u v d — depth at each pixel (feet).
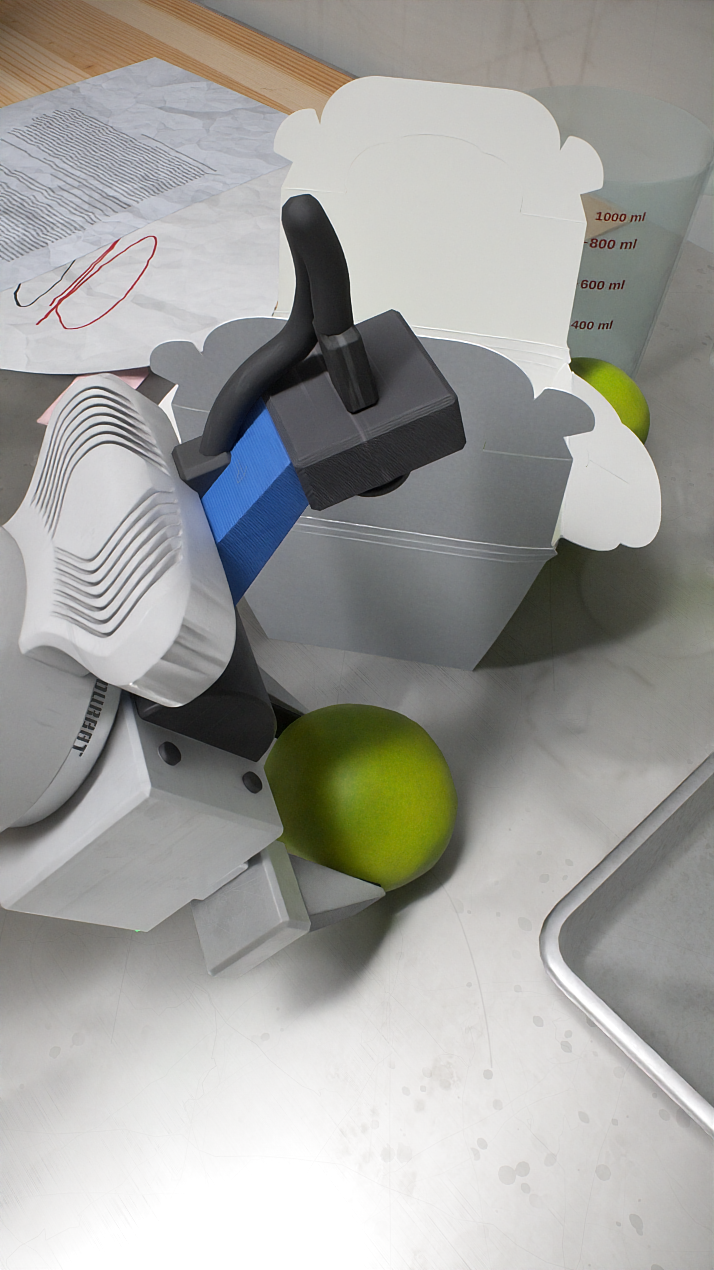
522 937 1.114
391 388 0.634
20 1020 1.039
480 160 1.187
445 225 1.249
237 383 0.645
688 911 1.133
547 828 1.205
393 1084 1.007
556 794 1.236
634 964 1.091
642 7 1.992
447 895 1.145
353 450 0.621
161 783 0.705
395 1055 1.027
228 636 0.606
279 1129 0.976
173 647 0.573
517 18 2.253
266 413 0.663
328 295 0.562
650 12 1.984
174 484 0.665
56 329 1.868
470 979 1.081
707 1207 0.935
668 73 2.027
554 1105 0.997
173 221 2.128
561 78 2.247
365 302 1.340
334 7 2.710
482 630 1.256
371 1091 1.002
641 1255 0.908
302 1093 1.000
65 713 0.676
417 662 1.367
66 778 0.718
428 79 2.577
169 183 2.241
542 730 1.298
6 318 1.885
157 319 1.894
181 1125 0.976
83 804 0.724
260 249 2.055
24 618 0.654
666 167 2.153
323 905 0.889
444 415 0.624
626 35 2.056
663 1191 0.945
